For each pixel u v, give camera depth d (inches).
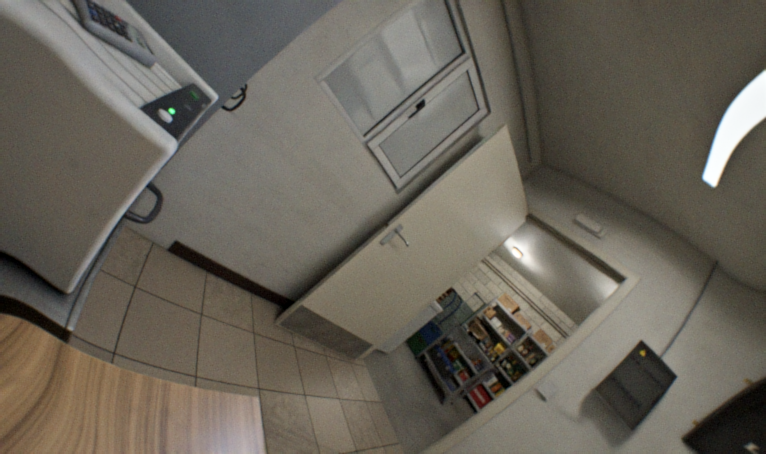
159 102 9.89
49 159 5.69
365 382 79.12
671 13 24.28
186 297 45.46
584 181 75.76
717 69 23.33
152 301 38.37
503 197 71.68
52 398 4.42
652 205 56.36
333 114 49.68
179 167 42.55
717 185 33.18
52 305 7.14
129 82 10.16
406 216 61.67
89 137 6.20
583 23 42.77
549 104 67.50
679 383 35.34
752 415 27.54
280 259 63.05
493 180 66.89
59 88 4.96
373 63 49.59
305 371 59.70
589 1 37.93
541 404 52.17
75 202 6.79
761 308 31.95
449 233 70.22
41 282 7.07
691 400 31.62
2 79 4.07
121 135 6.67
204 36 18.20
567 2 42.22
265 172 50.09
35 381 4.32
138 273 39.32
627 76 42.25
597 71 47.98
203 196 47.13
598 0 36.08
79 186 6.66
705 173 34.03
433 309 104.96
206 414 9.29
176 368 34.17
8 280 5.64
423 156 65.48
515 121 72.03
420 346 148.10
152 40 14.32
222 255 55.53
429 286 78.40
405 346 145.10
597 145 62.07
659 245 54.37
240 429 10.04
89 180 6.76
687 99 31.72
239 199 50.64
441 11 48.91
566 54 51.88
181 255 50.72
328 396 59.60
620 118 50.54
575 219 70.24
